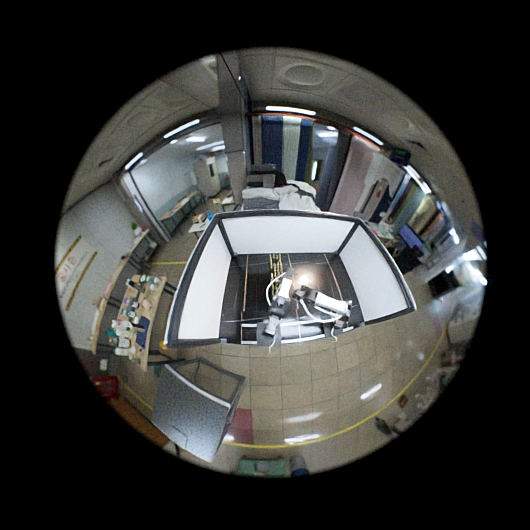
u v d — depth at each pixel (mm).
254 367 1063
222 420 239
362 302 840
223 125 680
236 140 907
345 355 1072
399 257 1392
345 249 1147
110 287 738
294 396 777
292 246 1200
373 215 1933
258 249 1221
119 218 1010
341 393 688
